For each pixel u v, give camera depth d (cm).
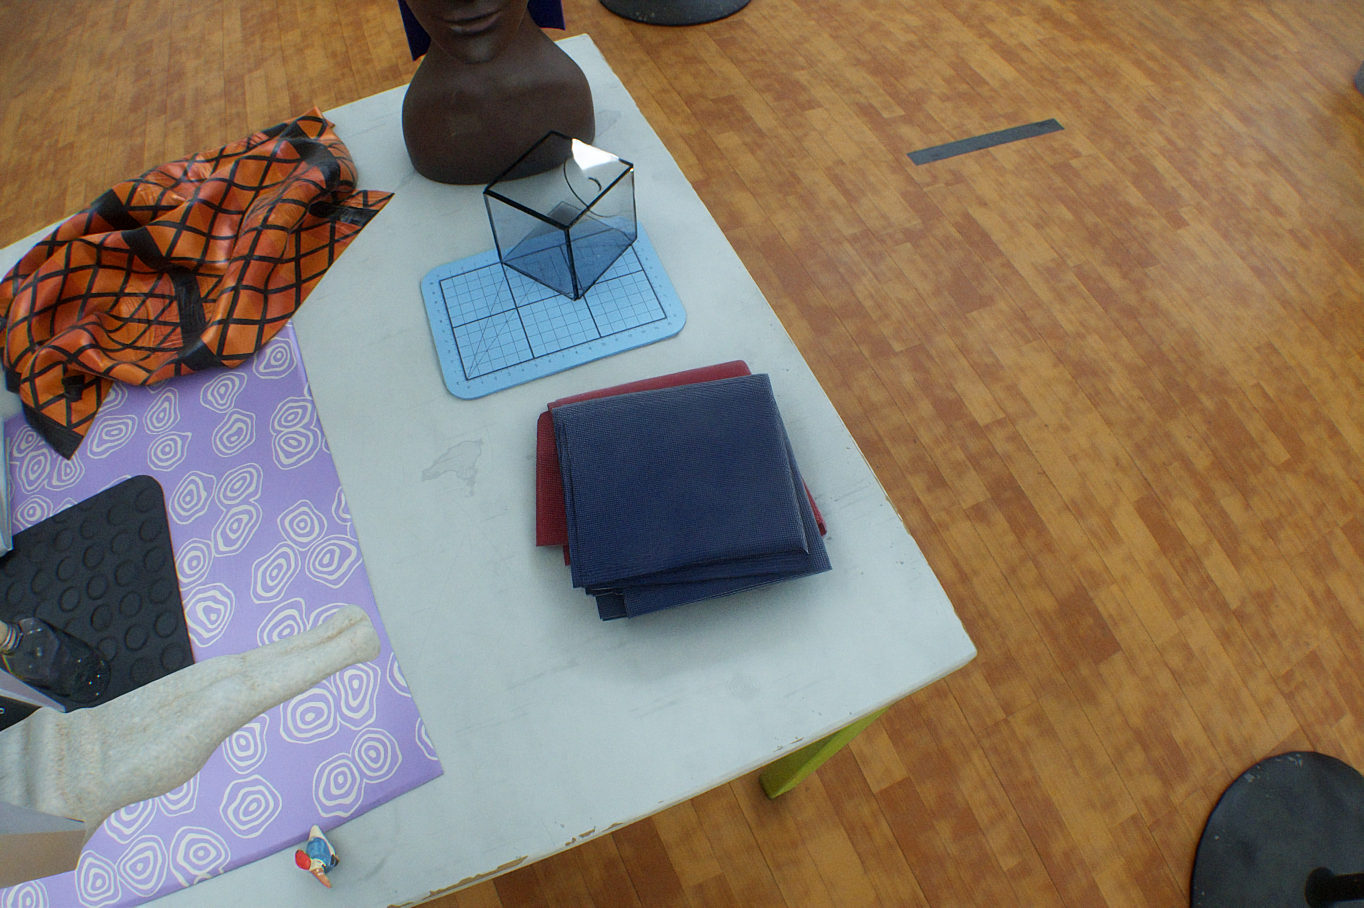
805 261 168.0
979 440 147.0
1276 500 140.7
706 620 48.1
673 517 47.2
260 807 41.7
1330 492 141.6
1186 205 181.7
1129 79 208.5
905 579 49.3
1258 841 106.3
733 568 46.3
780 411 55.2
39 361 52.3
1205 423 149.5
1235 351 158.9
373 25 216.8
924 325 160.0
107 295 60.1
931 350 157.0
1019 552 136.0
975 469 144.0
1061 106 199.2
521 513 51.4
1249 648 126.1
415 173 67.2
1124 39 220.1
